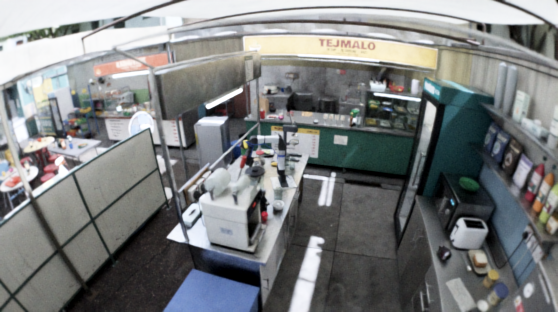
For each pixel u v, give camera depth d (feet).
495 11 3.304
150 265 8.408
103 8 3.330
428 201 6.736
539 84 3.074
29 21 2.244
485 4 3.100
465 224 4.806
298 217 10.806
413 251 6.432
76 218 6.602
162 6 4.463
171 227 10.328
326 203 11.611
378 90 11.557
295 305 7.033
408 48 9.834
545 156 2.778
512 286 3.323
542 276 1.760
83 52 5.685
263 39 11.808
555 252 2.263
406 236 7.442
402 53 10.049
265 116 14.398
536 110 3.325
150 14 5.293
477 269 4.239
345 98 19.227
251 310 5.032
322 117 14.082
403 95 10.987
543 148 2.543
